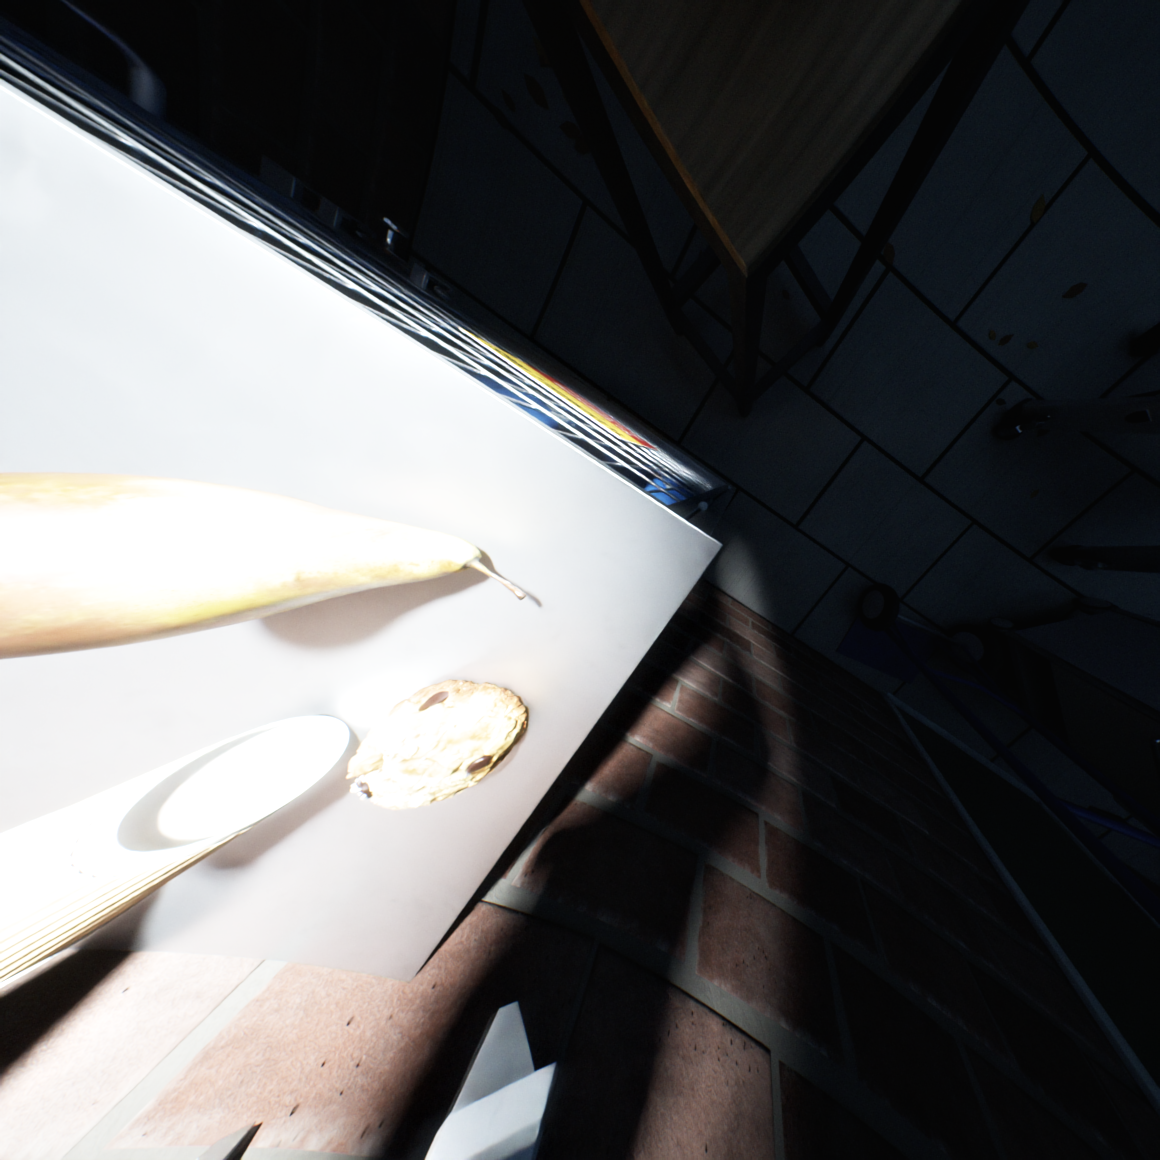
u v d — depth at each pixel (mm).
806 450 989
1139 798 869
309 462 156
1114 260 890
